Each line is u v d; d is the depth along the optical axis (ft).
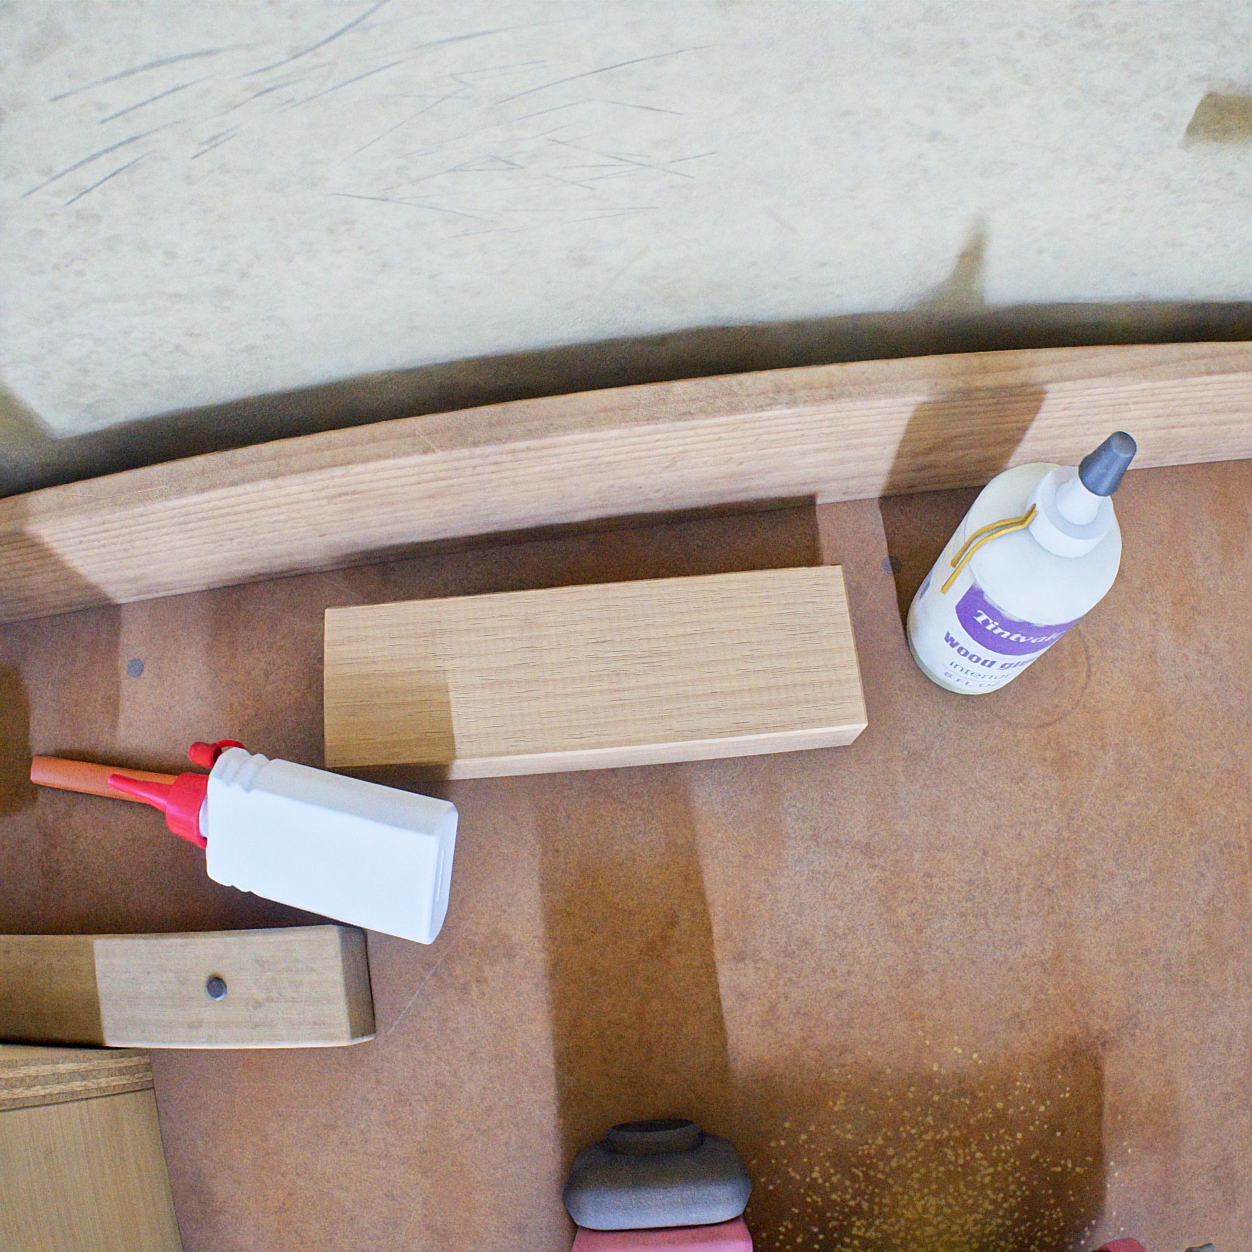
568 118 0.879
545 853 1.257
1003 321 1.297
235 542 1.256
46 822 1.268
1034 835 1.249
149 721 1.320
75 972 1.078
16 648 1.360
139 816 1.273
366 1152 1.120
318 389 1.242
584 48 0.797
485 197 0.968
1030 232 1.111
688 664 1.229
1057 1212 1.066
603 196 0.993
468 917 1.229
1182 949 1.184
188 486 1.132
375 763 1.193
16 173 0.771
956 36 0.810
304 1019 1.067
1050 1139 1.105
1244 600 1.355
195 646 1.358
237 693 1.333
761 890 1.236
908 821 1.261
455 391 1.302
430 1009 1.188
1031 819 1.256
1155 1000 1.162
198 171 0.845
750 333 1.270
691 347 1.284
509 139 0.894
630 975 1.202
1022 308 1.269
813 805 1.272
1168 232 1.115
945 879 1.233
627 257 1.095
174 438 1.280
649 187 0.989
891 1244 1.066
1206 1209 1.045
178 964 1.086
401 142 0.872
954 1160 1.103
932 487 1.401
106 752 1.304
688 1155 0.978
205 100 0.764
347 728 1.208
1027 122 0.926
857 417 1.184
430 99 0.827
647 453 1.204
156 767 1.297
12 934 1.209
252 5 0.678
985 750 1.290
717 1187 0.936
